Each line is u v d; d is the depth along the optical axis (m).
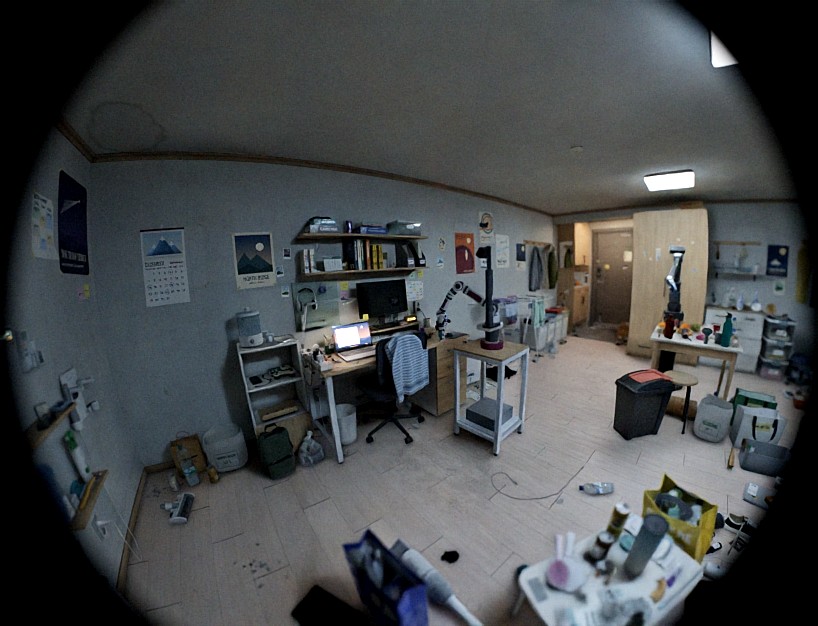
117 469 1.070
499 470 1.659
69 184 0.872
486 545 1.117
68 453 0.685
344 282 2.355
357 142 1.770
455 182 2.830
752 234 2.235
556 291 5.035
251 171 1.776
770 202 1.954
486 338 1.934
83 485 0.657
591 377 2.927
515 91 1.180
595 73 0.936
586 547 0.794
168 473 1.371
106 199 1.199
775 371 1.889
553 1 0.593
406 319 2.583
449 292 2.039
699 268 2.571
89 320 1.122
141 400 1.451
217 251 1.714
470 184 2.908
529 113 1.389
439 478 1.637
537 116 1.415
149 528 1.021
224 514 1.258
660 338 1.918
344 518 1.328
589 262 5.218
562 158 2.047
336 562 1.049
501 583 0.905
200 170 1.557
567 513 1.225
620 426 1.812
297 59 0.884
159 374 1.529
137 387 1.434
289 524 1.257
